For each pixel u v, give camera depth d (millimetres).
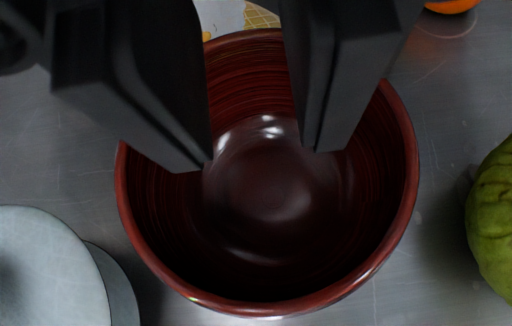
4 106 269
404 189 133
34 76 276
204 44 165
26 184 243
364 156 186
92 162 243
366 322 191
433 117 228
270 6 273
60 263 140
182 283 129
